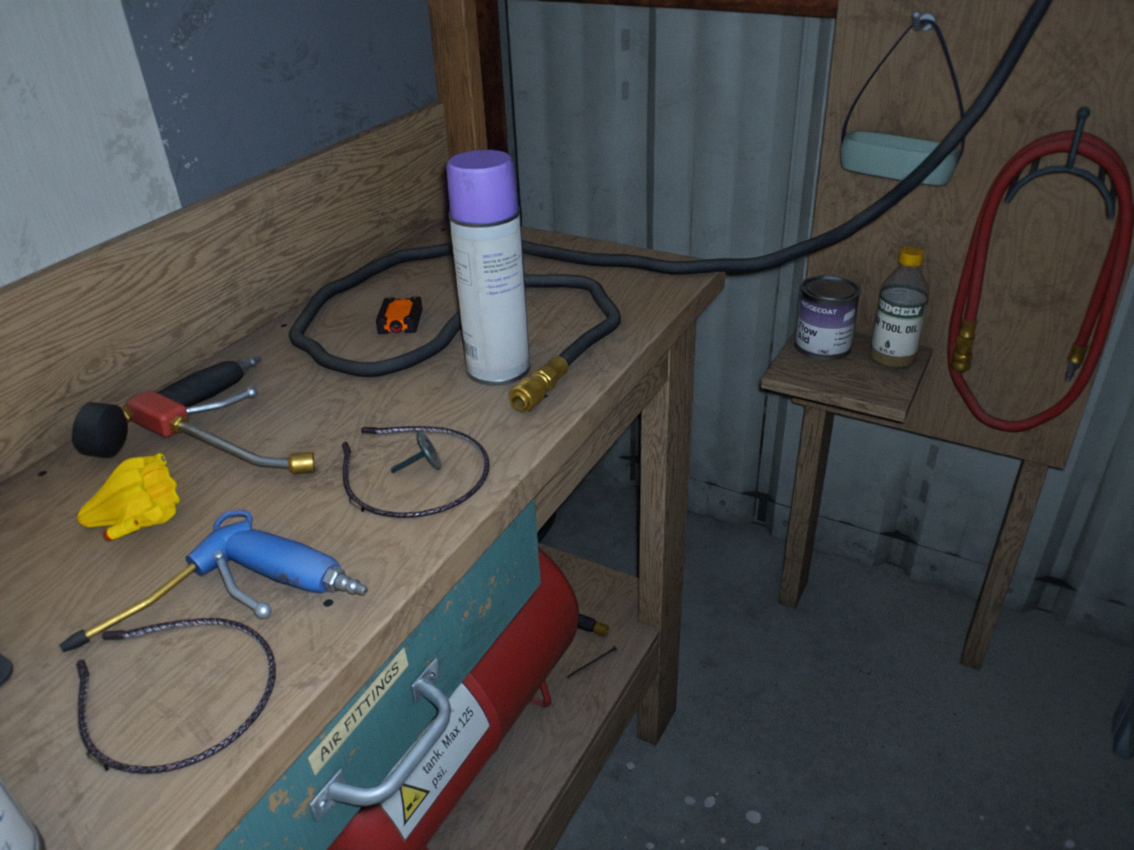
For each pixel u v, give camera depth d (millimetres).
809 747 1542
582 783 1238
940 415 1419
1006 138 1168
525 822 1123
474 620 781
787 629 1770
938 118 1197
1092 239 1178
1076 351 1220
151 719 571
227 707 578
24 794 526
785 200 1612
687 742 1561
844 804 1448
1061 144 1070
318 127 1208
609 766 1526
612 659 1341
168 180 956
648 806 1460
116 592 670
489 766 1194
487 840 1104
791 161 1572
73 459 818
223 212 936
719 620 1797
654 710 1503
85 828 507
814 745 1544
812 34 1446
